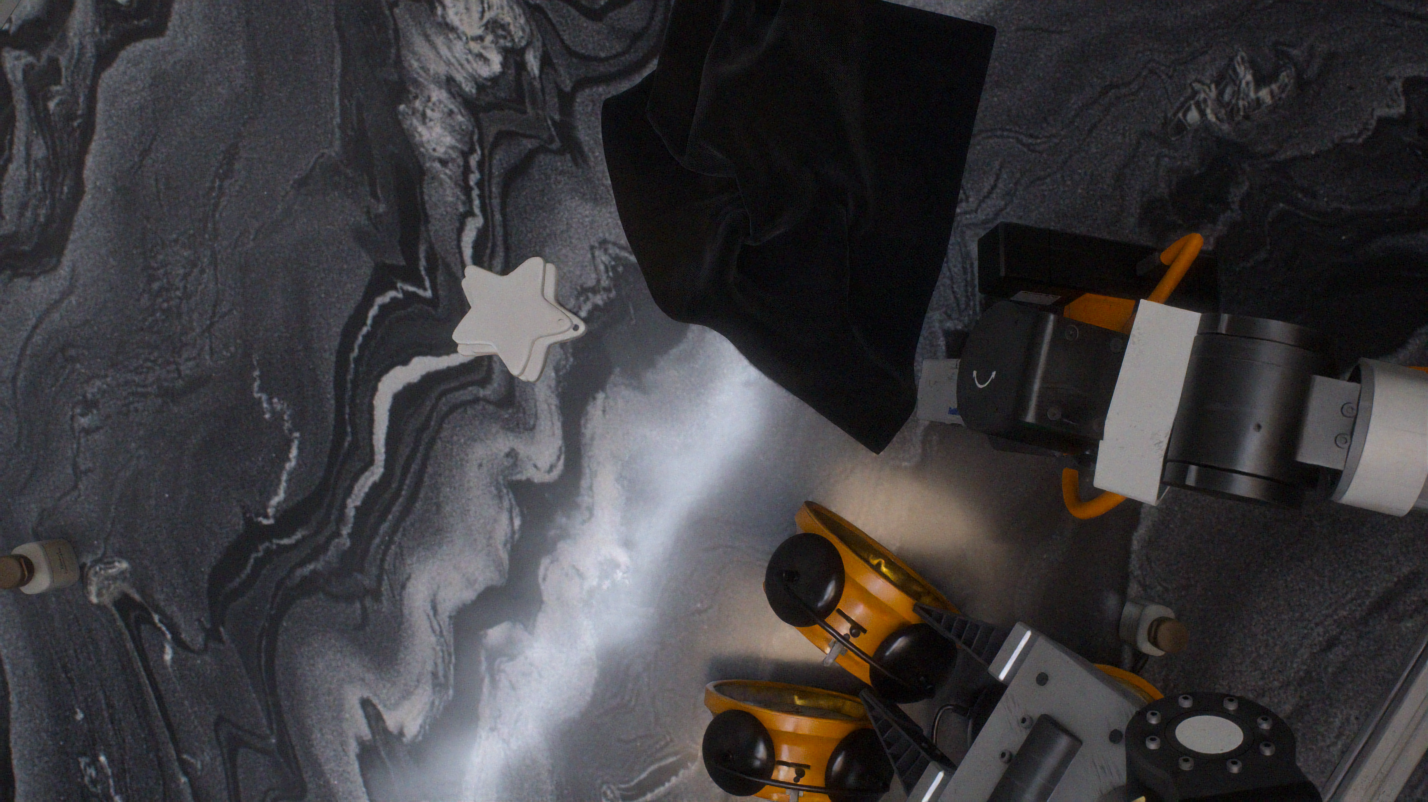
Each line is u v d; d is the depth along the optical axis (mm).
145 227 979
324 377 975
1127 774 536
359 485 973
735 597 970
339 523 972
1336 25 984
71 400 975
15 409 975
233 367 976
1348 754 961
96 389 975
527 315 960
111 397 975
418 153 981
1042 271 709
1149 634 897
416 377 975
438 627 970
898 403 948
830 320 944
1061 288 713
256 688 968
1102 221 979
